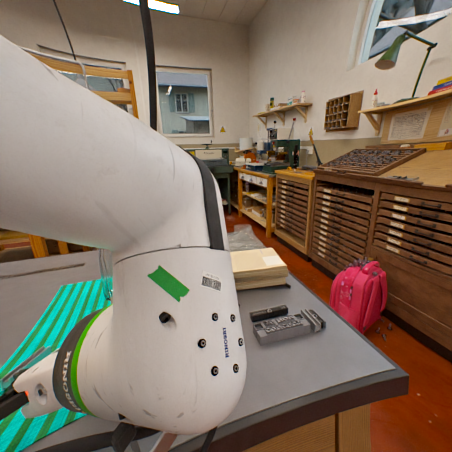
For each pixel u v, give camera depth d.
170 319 0.177
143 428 0.215
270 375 0.445
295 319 0.550
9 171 0.120
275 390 0.419
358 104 2.614
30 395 0.302
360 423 0.513
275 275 0.694
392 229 1.770
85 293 0.707
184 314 0.176
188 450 0.352
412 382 1.480
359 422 0.511
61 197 0.137
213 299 0.189
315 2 3.167
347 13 2.742
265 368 0.459
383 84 2.386
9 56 0.125
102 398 0.197
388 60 1.973
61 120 0.129
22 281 0.790
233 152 5.424
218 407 0.168
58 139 0.128
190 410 0.162
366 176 1.887
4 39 0.133
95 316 0.255
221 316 0.188
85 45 4.248
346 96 2.654
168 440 0.313
